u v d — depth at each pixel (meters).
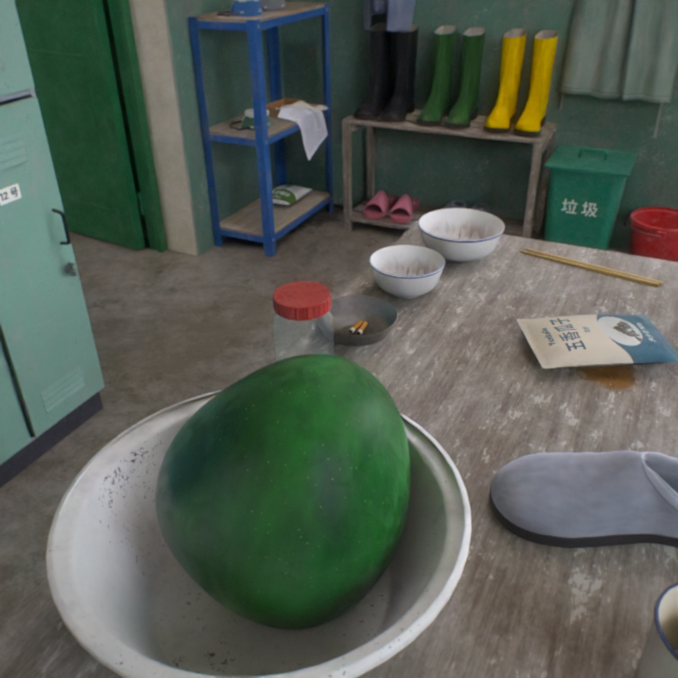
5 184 1.588
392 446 0.551
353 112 3.289
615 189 2.633
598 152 2.717
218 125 2.934
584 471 0.668
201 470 0.517
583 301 1.090
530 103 2.770
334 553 0.501
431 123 2.856
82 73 2.761
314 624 0.534
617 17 2.552
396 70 3.101
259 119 2.723
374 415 0.542
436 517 0.583
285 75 3.354
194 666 0.563
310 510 0.494
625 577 0.636
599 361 0.904
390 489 0.539
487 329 1.021
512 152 3.046
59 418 1.902
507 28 2.817
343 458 0.508
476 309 1.074
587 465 0.675
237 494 0.499
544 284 1.143
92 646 0.460
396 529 0.553
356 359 0.958
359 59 3.153
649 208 2.840
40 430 1.849
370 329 1.019
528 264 1.209
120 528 0.614
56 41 2.758
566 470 0.677
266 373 0.539
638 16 2.511
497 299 1.101
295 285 0.819
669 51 2.513
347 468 0.509
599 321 0.967
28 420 1.815
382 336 0.967
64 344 1.860
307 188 3.389
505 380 0.909
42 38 2.794
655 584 0.629
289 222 3.106
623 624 0.594
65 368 1.882
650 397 0.872
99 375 2.010
